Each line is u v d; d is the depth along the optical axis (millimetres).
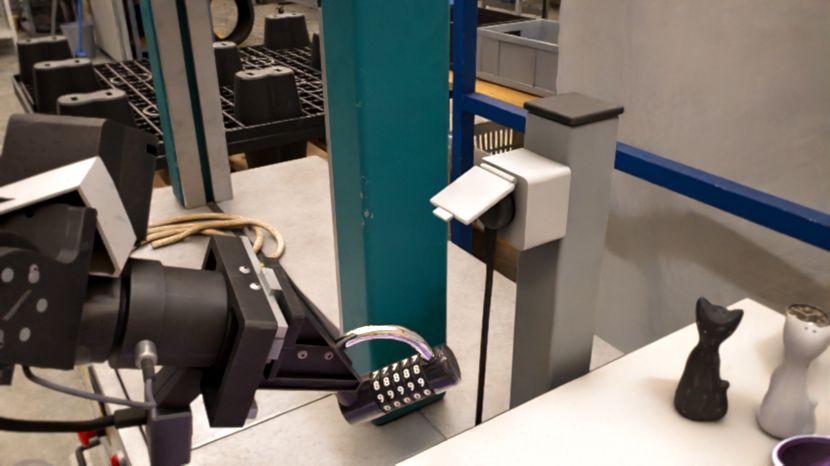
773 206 1030
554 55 2079
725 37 1133
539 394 723
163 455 417
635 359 727
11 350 286
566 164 606
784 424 609
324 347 438
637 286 1611
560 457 602
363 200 664
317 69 2423
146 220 378
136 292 363
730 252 1263
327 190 1410
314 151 2210
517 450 610
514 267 2772
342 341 447
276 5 9339
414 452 748
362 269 702
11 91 5348
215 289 391
